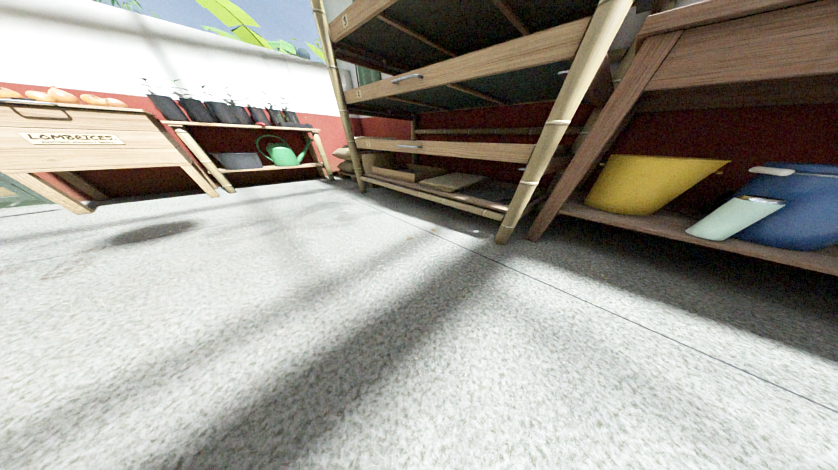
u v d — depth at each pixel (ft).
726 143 2.222
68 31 3.056
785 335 1.522
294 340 1.380
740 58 1.175
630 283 2.048
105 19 3.193
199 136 4.556
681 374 1.241
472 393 1.118
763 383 1.206
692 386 1.180
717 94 2.015
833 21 0.975
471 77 1.957
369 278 2.012
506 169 4.170
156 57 3.672
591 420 1.023
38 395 1.057
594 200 2.429
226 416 0.999
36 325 1.433
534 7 2.184
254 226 3.082
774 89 1.811
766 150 2.082
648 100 2.331
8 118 2.559
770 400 1.125
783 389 1.179
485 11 2.277
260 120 4.873
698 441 0.960
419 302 1.733
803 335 1.527
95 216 3.276
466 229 3.190
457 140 4.621
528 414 1.038
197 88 4.179
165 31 3.597
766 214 1.459
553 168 2.435
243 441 0.919
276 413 1.015
